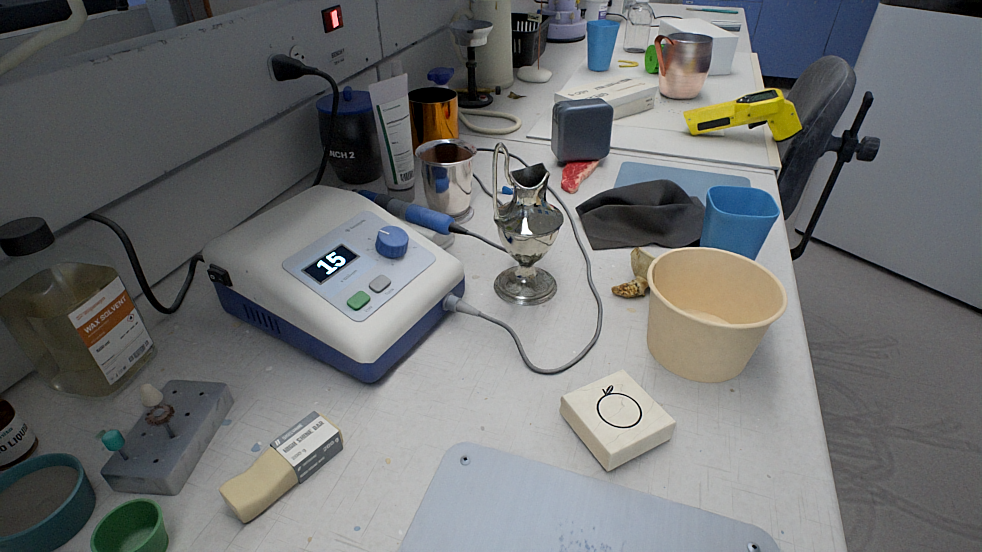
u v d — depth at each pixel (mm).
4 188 422
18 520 352
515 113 1027
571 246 651
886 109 1819
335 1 765
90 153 480
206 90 585
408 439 426
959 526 1227
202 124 588
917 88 1731
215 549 356
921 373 1608
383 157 696
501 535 361
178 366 492
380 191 770
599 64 1215
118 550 348
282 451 391
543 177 519
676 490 390
